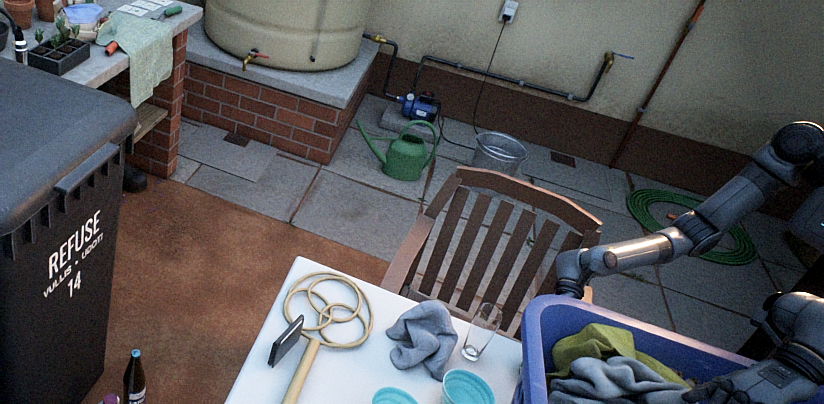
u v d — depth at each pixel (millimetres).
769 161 1401
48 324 1522
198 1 4000
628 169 3774
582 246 1703
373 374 1289
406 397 1174
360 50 3730
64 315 1595
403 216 3074
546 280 1786
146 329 2263
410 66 4049
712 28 3270
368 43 3850
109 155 1395
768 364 896
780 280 3029
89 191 1478
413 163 3295
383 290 1510
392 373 1298
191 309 2374
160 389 2056
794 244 3263
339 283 1511
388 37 4025
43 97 1500
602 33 3497
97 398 1997
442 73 3981
